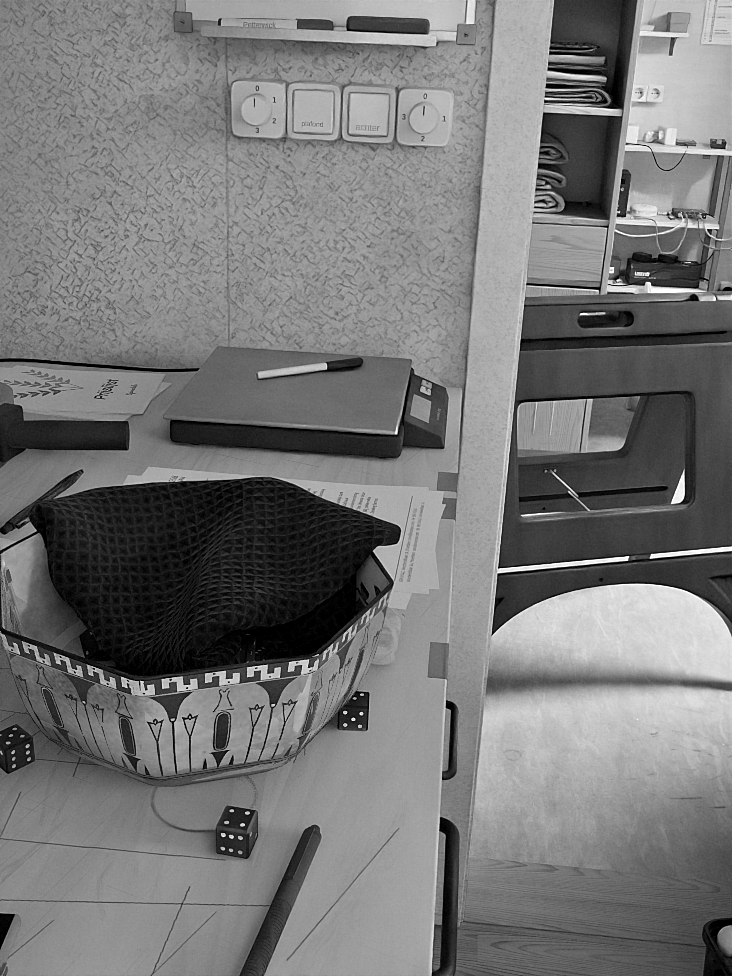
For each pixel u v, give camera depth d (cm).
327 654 60.2
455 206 132.9
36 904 57.7
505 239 132.7
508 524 221.7
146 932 56.3
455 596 152.6
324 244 136.3
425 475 112.7
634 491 266.9
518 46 124.1
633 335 234.9
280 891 57.7
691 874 189.2
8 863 60.4
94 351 144.9
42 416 124.2
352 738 71.8
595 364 222.7
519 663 248.4
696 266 448.0
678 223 436.2
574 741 222.6
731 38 428.7
